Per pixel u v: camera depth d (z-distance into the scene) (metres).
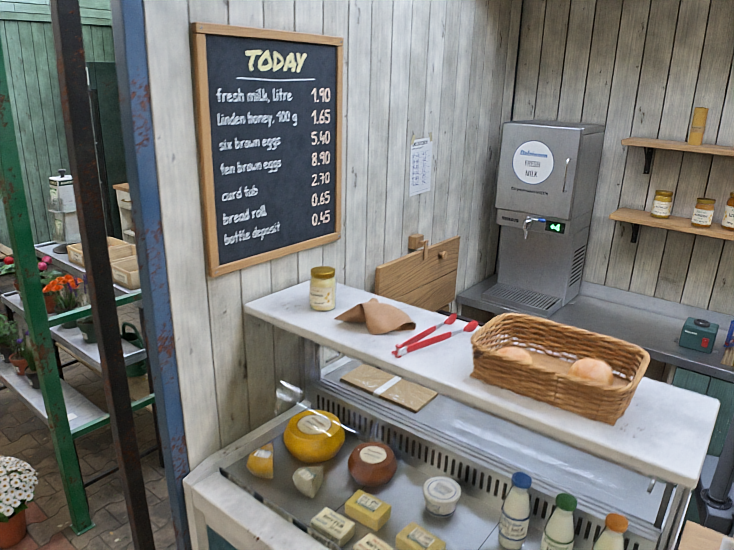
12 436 2.847
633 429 0.989
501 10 2.297
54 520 2.305
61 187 2.880
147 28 1.121
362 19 1.633
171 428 1.423
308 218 1.635
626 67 2.241
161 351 1.344
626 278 2.467
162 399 1.388
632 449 0.933
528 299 2.504
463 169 2.349
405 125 1.936
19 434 2.866
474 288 2.662
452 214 2.366
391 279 1.991
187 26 1.192
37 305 1.907
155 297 1.295
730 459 1.496
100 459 2.706
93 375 3.481
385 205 1.961
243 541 1.357
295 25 1.438
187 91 1.233
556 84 2.440
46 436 2.861
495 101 2.443
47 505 2.388
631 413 1.039
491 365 1.109
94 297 1.627
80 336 2.548
